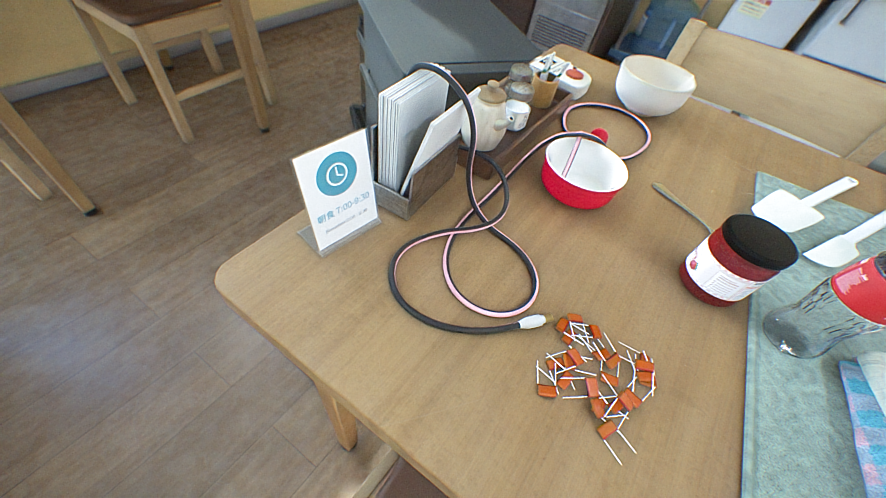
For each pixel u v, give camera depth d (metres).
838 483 0.303
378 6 1.015
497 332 0.344
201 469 0.850
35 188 1.199
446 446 0.284
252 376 0.986
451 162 0.445
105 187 1.300
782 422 0.328
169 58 1.741
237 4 1.226
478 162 0.465
